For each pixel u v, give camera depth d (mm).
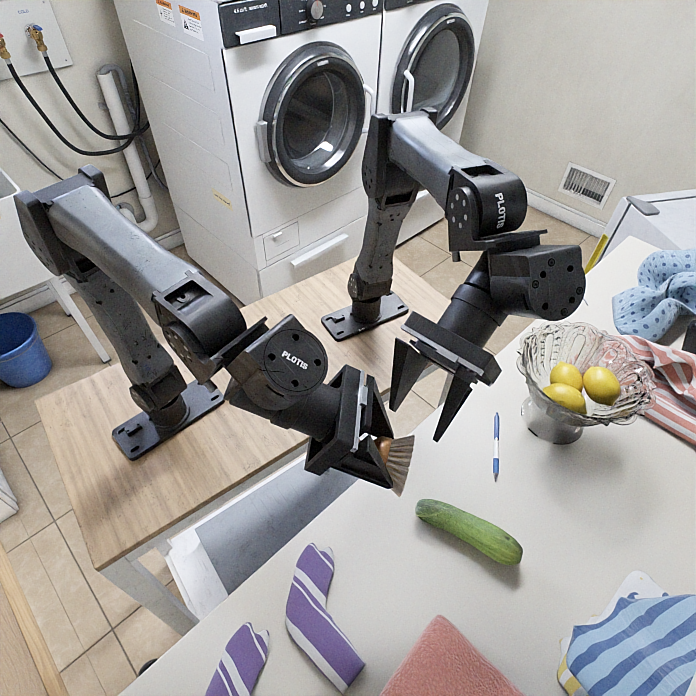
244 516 1406
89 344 2180
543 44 2531
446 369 507
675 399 900
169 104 1809
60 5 1745
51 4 1726
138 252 456
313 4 1457
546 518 751
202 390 856
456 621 651
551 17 2438
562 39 2453
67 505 1669
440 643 558
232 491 766
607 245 1637
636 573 646
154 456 776
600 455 830
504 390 921
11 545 1573
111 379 880
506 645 633
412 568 696
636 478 801
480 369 447
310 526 734
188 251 2560
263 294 2113
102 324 623
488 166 480
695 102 2185
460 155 509
